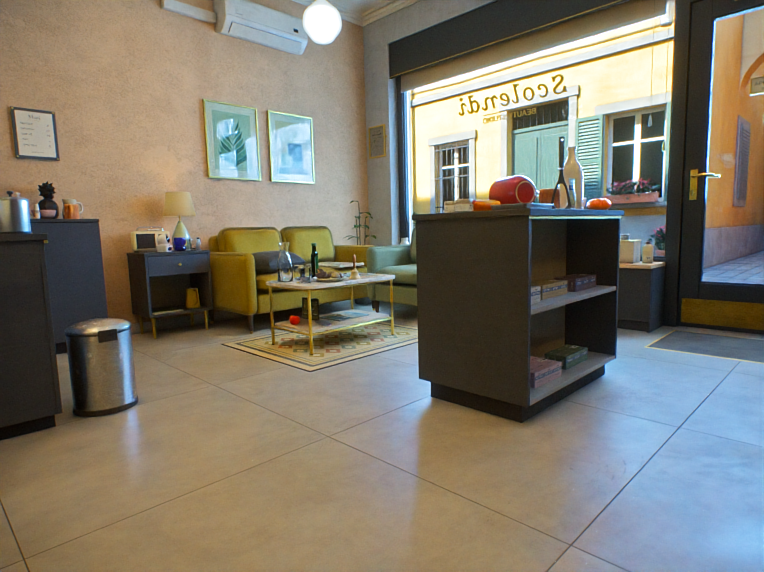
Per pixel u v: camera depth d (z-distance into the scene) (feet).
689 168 10.778
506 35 13.115
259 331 12.049
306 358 9.304
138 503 4.443
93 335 6.495
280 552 3.710
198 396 7.335
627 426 5.839
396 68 15.978
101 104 11.325
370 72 16.752
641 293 10.784
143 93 11.951
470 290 6.232
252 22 13.146
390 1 15.473
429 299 6.734
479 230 6.044
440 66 15.059
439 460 5.111
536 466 4.929
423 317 6.847
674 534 3.799
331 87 15.995
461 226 6.229
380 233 17.215
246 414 6.554
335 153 16.291
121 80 11.588
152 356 9.839
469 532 3.892
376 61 16.501
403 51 15.695
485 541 3.776
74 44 10.873
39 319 6.006
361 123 17.018
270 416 6.460
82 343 6.486
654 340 10.054
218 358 9.542
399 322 12.727
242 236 13.101
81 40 10.962
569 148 7.188
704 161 10.571
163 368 8.930
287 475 4.882
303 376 8.206
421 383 7.668
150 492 4.628
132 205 11.940
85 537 3.960
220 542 3.850
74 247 10.150
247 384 7.853
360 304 15.990
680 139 10.800
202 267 12.060
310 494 4.518
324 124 15.892
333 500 4.407
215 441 5.727
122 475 4.972
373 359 9.163
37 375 6.029
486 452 5.264
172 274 11.552
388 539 3.831
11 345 5.825
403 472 4.880
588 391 7.097
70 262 10.117
